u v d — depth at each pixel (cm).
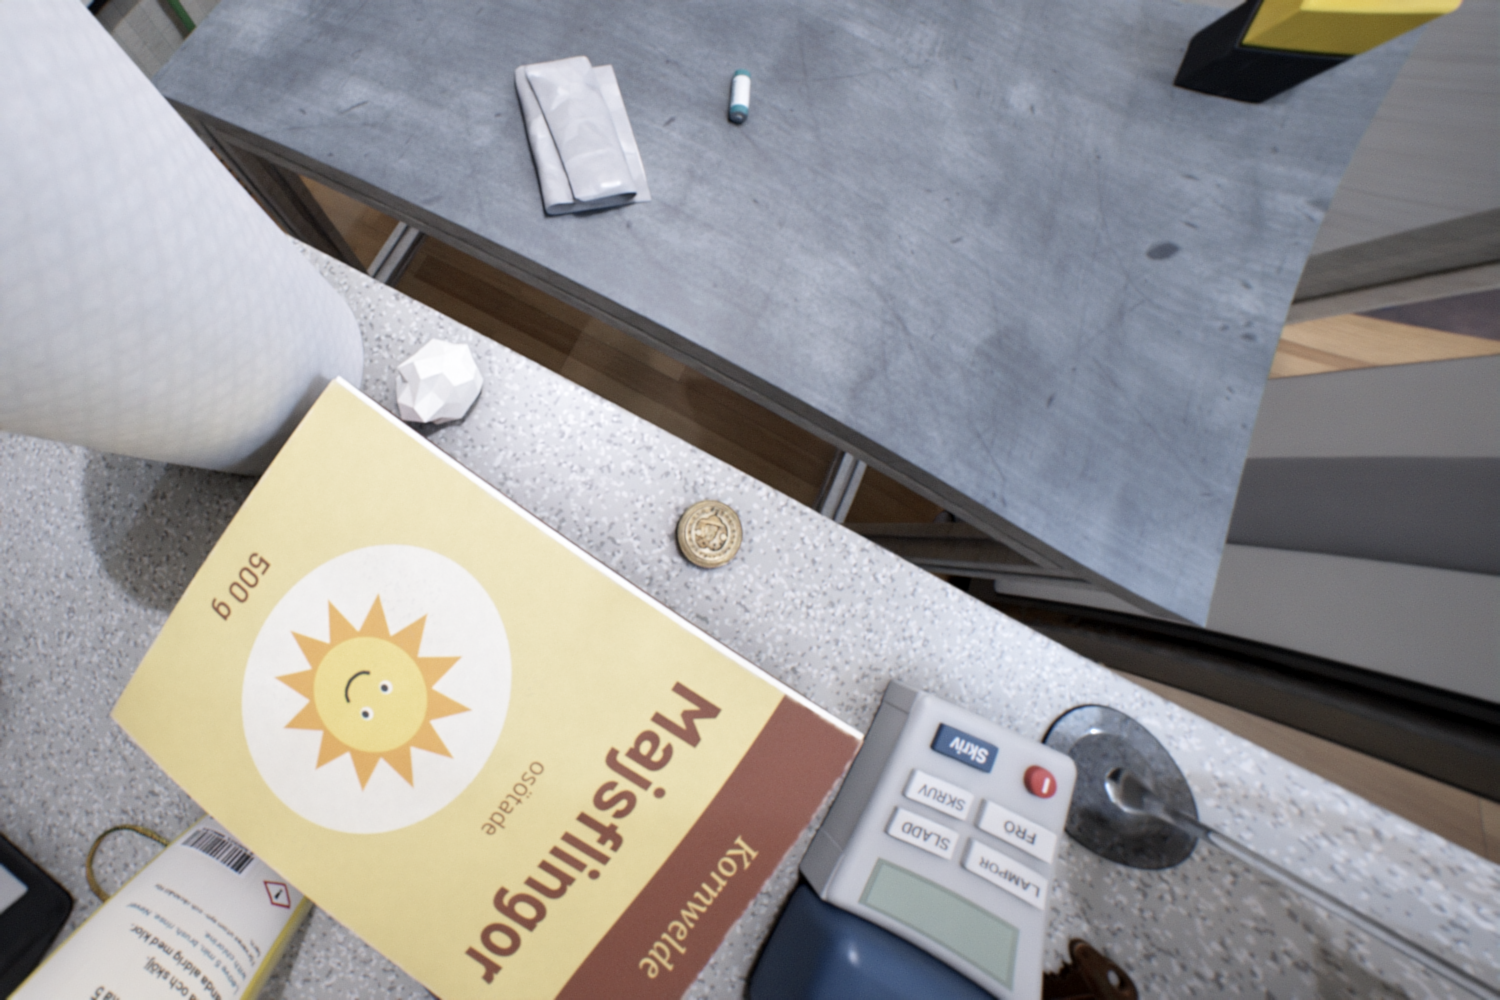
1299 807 22.8
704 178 40.4
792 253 38.8
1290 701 57.0
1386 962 21.9
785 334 37.5
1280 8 37.5
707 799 18.5
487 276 127.5
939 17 43.9
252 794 19.0
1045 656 24.6
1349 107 40.1
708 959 17.0
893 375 36.6
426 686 19.8
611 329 123.7
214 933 16.6
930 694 24.7
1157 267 37.6
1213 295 36.9
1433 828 95.2
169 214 13.1
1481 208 75.9
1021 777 20.7
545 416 28.7
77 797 24.8
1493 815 95.8
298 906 20.3
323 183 49.7
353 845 18.5
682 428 118.4
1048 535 33.5
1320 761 97.1
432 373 26.6
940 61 42.7
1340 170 38.9
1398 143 73.5
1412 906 22.2
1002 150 40.5
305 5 46.3
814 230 39.2
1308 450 49.9
